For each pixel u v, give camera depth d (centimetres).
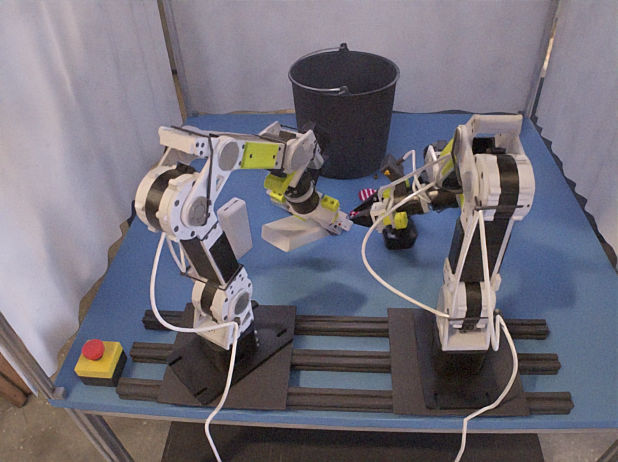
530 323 91.8
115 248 248.5
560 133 136.8
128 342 96.0
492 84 154.1
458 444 141.9
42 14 84.2
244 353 85.4
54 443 169.3
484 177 58.2
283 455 142.0
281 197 96.1
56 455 165.8
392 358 86.8
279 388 83.2
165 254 115.0
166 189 58.7
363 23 145.3
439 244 113.7
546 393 80.4
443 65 151.5
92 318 100.9
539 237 114.1
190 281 108.0
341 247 114.4
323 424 84.2
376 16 143.7
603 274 104.2
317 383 87.7
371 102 118.6
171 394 82.9
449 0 137.7
